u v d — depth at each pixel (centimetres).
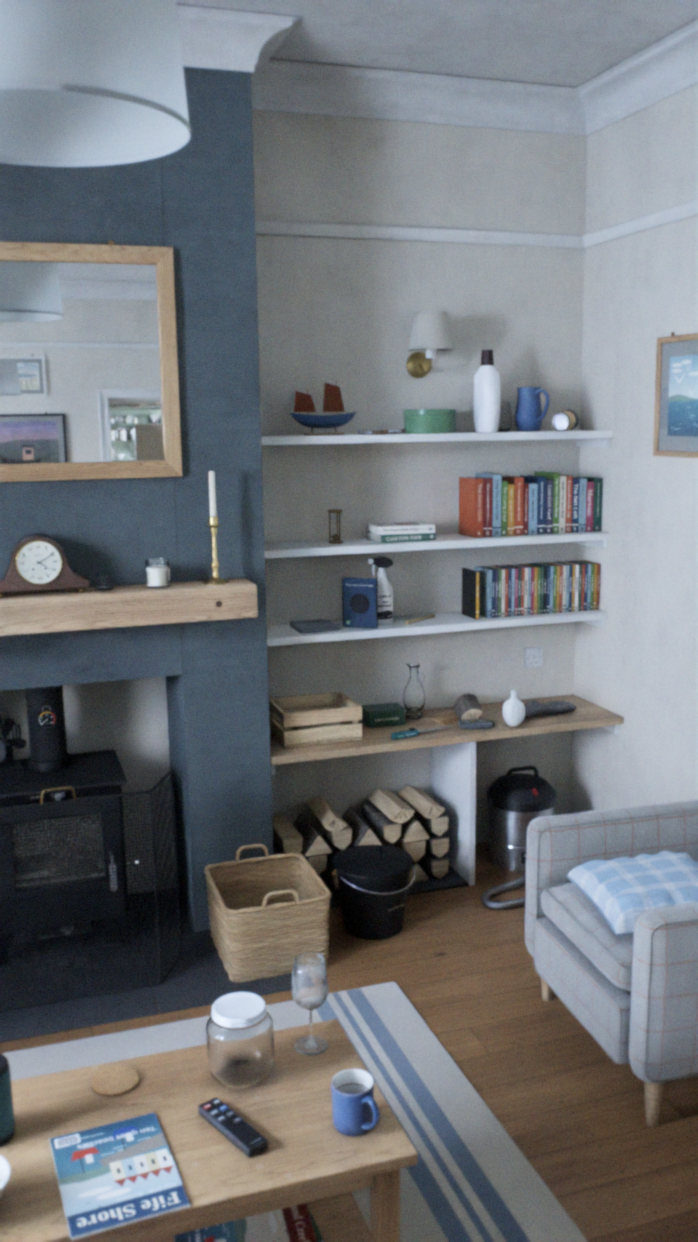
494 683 448.5
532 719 423.4
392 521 421.4
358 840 407.1
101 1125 210.3
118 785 357.2
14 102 194.5
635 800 421.7
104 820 357.1
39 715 364.1
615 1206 245.5
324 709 393.5
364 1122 206.5
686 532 377.9
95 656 353.8
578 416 426.4
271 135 380.9
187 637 362.6
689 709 383.9
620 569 419.9
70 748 396.7
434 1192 250.2
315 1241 216.0
